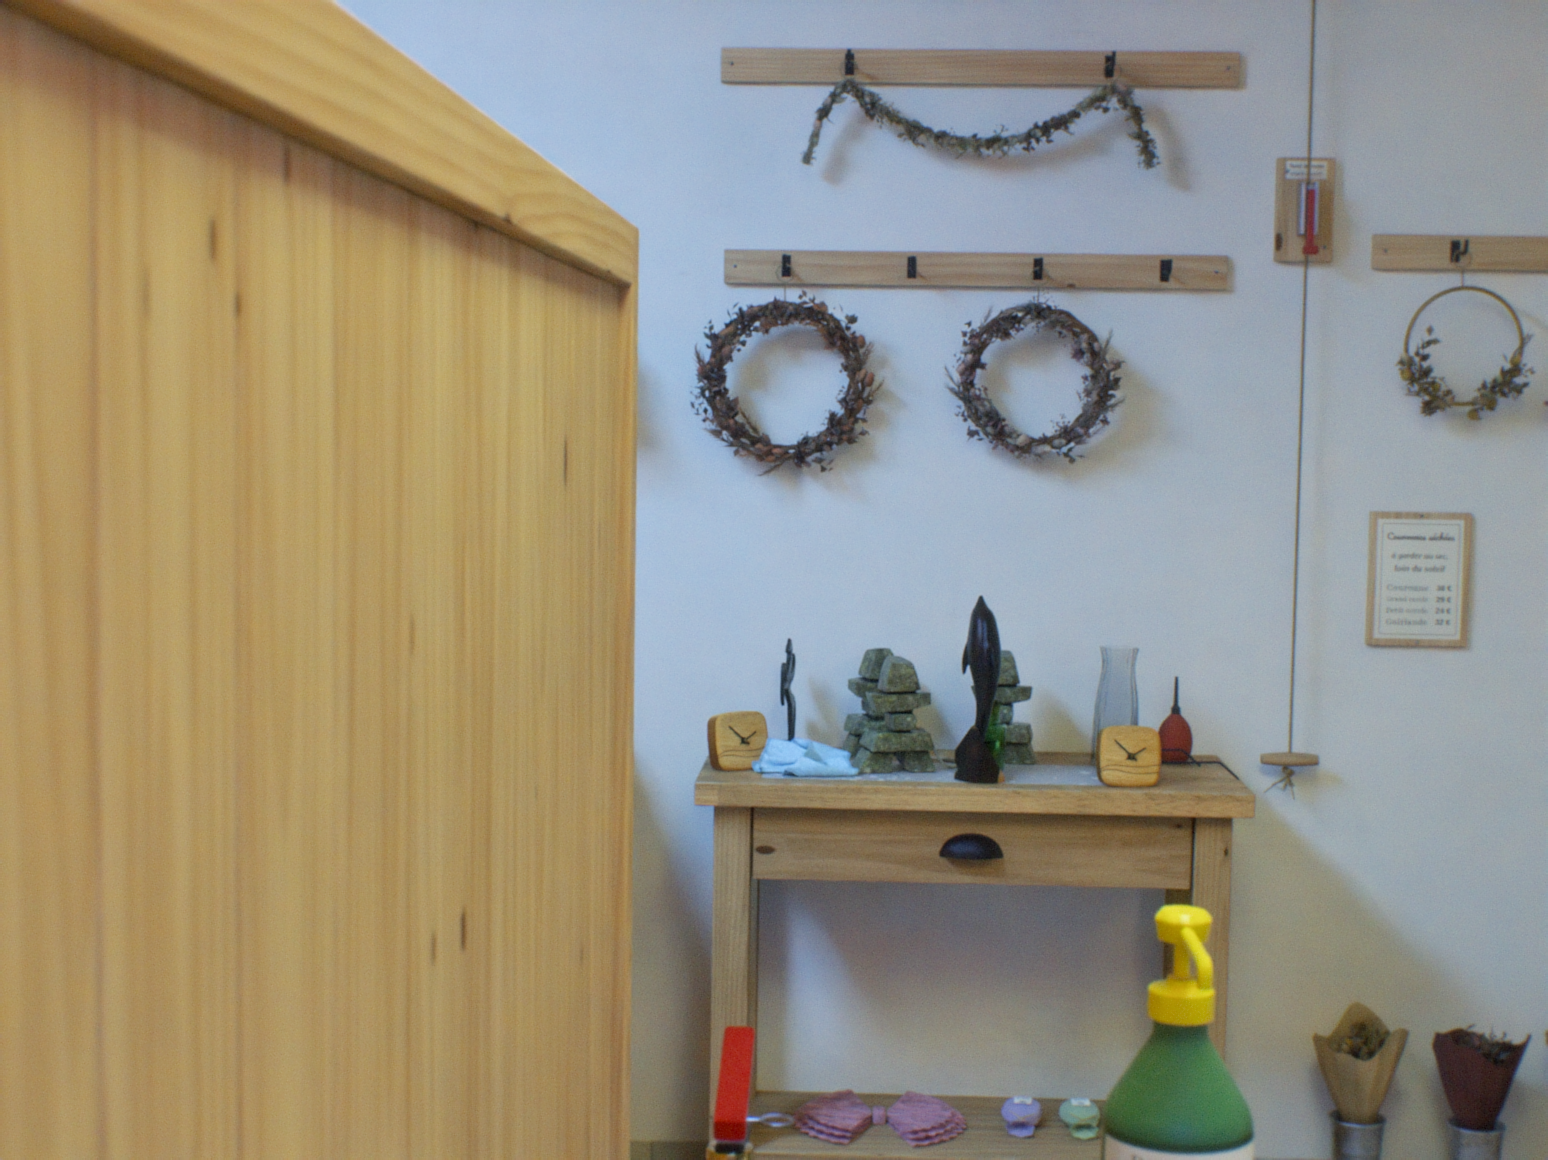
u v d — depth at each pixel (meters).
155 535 0.639
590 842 1.652
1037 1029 4.016
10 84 0.526
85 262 0.579
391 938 0.967
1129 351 3.917
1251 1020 3.997
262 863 0.759
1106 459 3.933
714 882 3.642
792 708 3.907
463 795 1.133
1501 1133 3.809
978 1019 4.019
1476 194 3.869
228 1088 0.723
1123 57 3.863
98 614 0.595
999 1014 4.017
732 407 3.887
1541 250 3.856
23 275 0.537
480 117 1.078
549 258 1.393
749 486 3.965
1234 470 3.924
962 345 3.862
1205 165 3.887
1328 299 3.895
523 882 1.335
